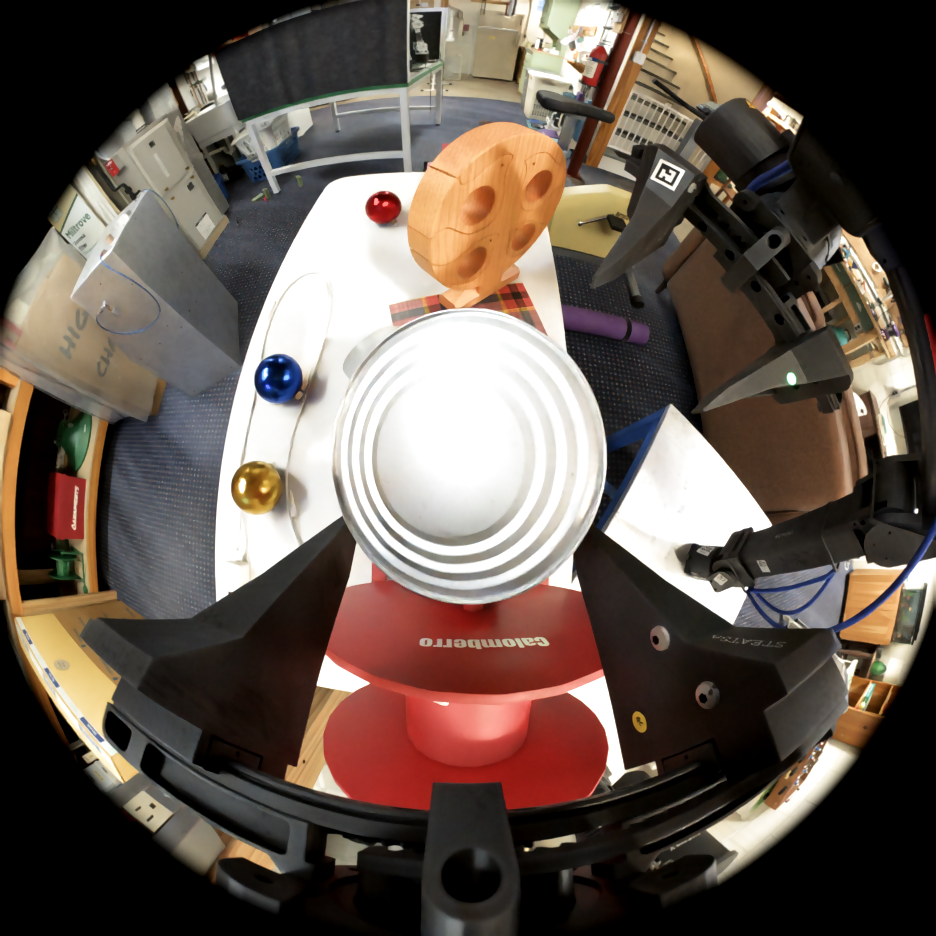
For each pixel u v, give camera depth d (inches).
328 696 12.60
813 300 17.95
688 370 49.03
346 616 5.96
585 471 2.40
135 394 32.73
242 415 12.57
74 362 16.92
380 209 13.42
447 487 2.86
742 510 17.27
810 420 19.75
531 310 14.53
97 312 14.26
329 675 10.94
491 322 2.64
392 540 3.15
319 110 67.06
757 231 2.71
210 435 40.10
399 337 3.01
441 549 2.94
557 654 4.52
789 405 22.97
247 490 9.87
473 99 72.15
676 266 41.44
